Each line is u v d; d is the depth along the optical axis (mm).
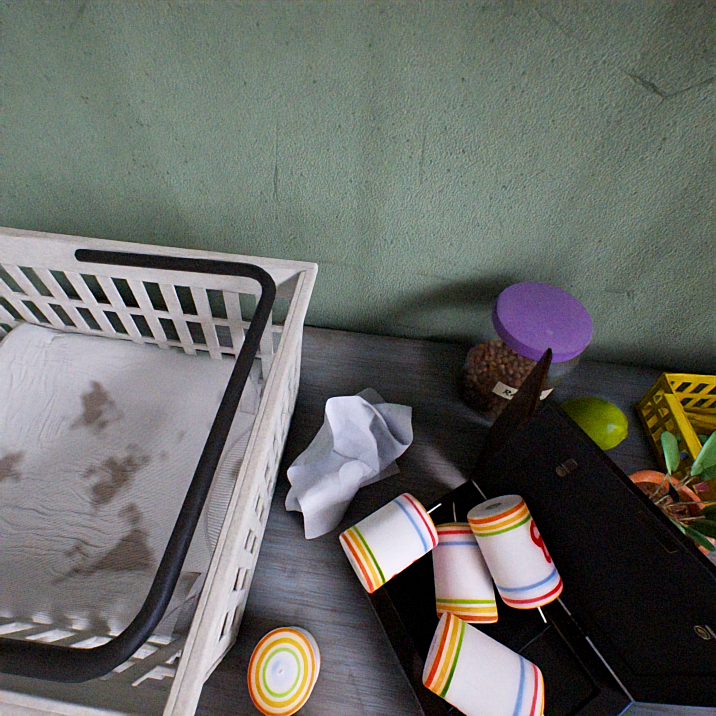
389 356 532
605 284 436
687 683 254
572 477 285
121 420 446
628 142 318
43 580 332
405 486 430
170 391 456
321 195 398
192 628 193
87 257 348
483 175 356
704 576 224
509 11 264
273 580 376
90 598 323
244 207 424
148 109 353
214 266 331
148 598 190
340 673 337
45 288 600
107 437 433
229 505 227
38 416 432
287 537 399
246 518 225
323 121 339
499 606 355
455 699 269
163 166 398
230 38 300
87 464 414
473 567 327
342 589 373
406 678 305
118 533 379
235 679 334
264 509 386
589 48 274
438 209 391
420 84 305
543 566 300
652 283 426
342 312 542
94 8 299
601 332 499
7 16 313
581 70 284
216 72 320
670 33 263
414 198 385
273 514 411
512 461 333
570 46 275
